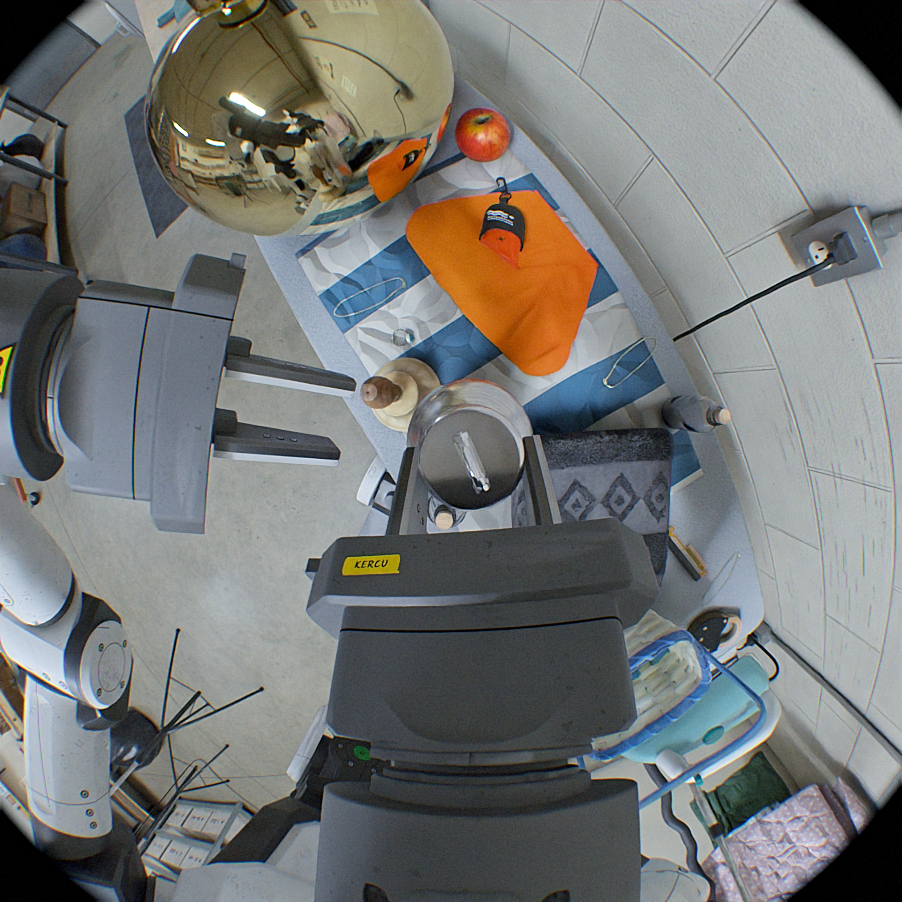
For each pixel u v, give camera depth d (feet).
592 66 1.169
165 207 4.156
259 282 4.242
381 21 0.440
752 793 2.028
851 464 1.112
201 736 5.574
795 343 1.234
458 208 1.231
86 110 3.898
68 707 0.461
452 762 0.203
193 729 5.565
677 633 1.015
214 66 0.392
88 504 4.984
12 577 0.379
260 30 0.361
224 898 0.341
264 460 0.491
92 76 3.691
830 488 1.329
